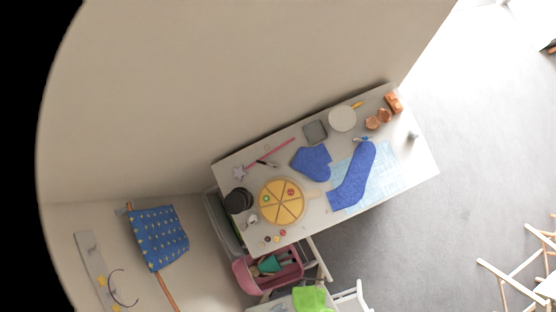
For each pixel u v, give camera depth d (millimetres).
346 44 568
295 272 1423
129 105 358
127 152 506
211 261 1264
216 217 1547
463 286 1671
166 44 288
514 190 1712
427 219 1704
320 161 943
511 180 1717
